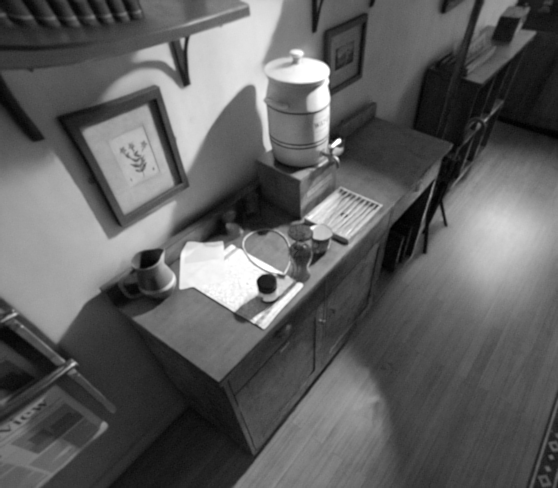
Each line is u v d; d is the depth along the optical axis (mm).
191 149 1159
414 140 1841
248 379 1202
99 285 1115
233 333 1093
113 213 1032
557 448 1799
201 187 1267
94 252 1049
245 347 1065
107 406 1016
